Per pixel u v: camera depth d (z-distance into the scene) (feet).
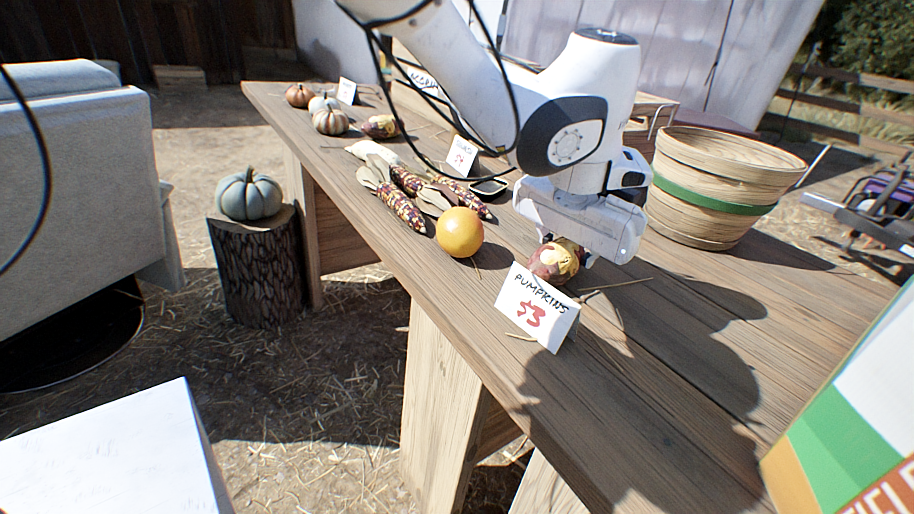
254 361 4.902
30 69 3.044
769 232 10.813
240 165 9.741
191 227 7.180
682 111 7.276
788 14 16.367
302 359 5.029
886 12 27.691
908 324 0.905
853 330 2.038
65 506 1.414
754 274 2.405
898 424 0.883
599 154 1.516
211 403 4.355
